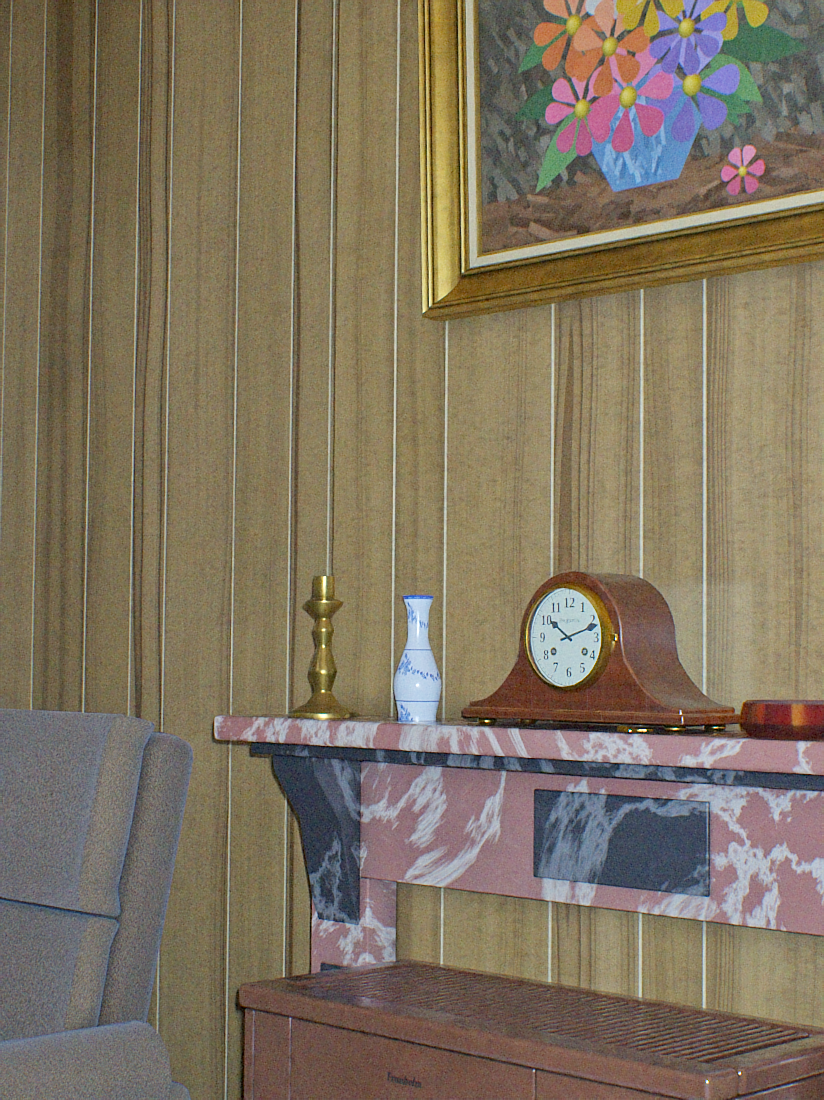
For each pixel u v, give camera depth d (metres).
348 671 2.826
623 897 2.367
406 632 2.744
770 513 2.310
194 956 3.442
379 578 2.788
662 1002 2.286
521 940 2.561
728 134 2.368
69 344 3.809
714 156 2.382
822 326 2.270
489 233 2.652
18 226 3.960
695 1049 2.027
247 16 3.459
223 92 3.498
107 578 3.682
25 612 3.876
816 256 2.253
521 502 2.598
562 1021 2.188
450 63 2.690
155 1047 2.765
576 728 2.326
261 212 3.405
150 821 2.939
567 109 2.554
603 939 2.462
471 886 2.550
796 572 2.280
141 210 3.659
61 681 3.775
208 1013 3.406
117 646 3.649
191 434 3.517
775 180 2.317
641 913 2.421
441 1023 2.150
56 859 2.949
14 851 3.021
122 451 3.666
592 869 2.397
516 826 2.498
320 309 3.281
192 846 3.460
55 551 3.810
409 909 2.713
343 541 2.847
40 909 2.960
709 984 2.342
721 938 2.332
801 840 2.188
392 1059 2.205
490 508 2.638
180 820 2.981
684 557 2.399
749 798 2.242
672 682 2.285
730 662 2.342
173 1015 3.477
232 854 3.379
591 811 2.402
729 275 2.370
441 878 2.589
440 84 2.692
